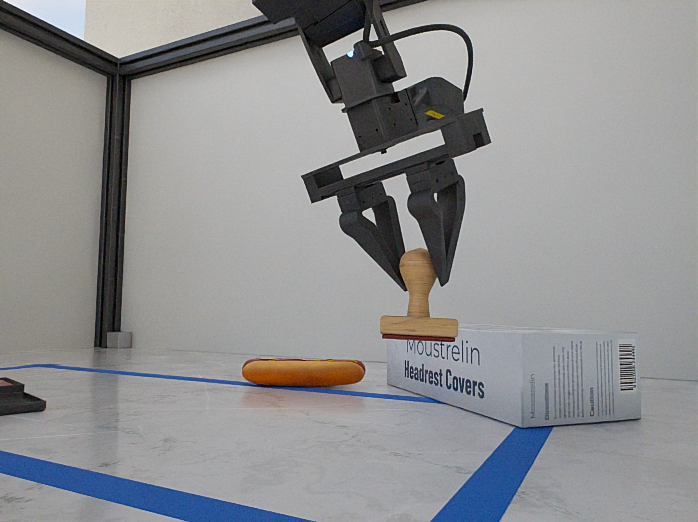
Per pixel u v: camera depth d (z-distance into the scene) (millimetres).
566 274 810
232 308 1100
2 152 1059
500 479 294
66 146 1182
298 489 276
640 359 756
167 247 1199
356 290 972
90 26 1508
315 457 336
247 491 272
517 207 851
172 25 1362
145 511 245
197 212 1165
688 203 744
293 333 1027
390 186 956
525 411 420
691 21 759
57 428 409
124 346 1207
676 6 769
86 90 1231
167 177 1216
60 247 1162
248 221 1099
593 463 328
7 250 1062
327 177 440
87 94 1233
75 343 1187
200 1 1324
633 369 461
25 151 1100
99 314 1228
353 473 304
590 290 793
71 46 1156
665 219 755
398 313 931
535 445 369
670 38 770
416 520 237
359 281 970
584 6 828
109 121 1266
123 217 1264
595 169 802
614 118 796
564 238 815
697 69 751
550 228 825
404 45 965
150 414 465
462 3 920
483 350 471
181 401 530
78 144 1208
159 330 1191
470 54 449
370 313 955
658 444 377
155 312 1200
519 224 847
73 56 1187
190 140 1192
